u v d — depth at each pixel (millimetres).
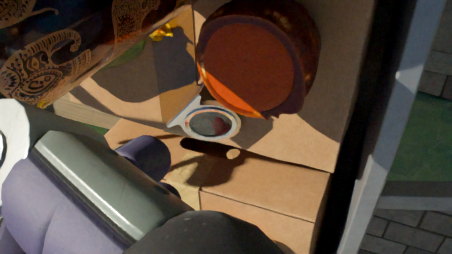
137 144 100
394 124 300
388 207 759
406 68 270
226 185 480
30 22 145
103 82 437
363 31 282
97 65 193
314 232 450
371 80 605
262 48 255
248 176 490
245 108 292
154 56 379
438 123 1024
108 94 445
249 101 286
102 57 192
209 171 501
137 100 429
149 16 217
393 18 495
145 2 208
